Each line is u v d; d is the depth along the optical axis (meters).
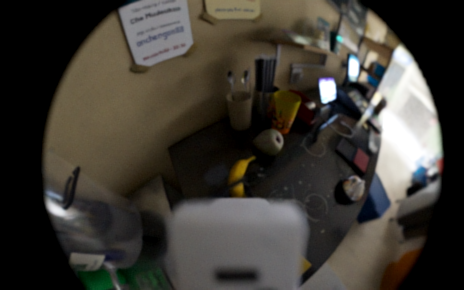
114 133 0.215
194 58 0.226
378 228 0.771
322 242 0.204
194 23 0.147
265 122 0.422
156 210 0.353
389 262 0.454
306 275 0.168
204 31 0.177
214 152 0.355
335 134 0.387
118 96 0.167
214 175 0.313
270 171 0.313
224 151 0.355
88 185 0.121
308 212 0.248
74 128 0.105
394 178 1.080
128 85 0.169
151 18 0.084
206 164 0.333
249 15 0.174
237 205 0.053
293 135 0.383
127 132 0.245
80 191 0.092
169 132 0.347
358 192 0.213
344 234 0.203
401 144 1.539
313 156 0.333
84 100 0.099
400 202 0.740
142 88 0.201
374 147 0.325
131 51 0.117
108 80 0.123
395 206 0.837
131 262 0.171
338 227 0.216
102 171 0.238
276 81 0.441
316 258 0.186
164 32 0.129
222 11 0.143
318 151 0.343
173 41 0.159
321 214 0.241
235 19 0.177
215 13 0.143
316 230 0.222
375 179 0.831
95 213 0.113
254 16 0.181
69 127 0.091
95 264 0.071
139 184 0.394
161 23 0.107
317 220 0.235
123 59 0.117
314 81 0.577
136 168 0.341
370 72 0.559
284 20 0.214
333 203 0.251
